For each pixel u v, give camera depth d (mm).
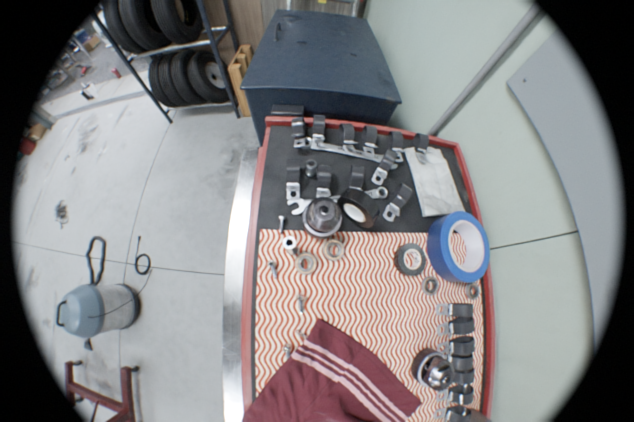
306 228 229
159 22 605
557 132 151
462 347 205
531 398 145
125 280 1002
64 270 912
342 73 485
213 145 1396
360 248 261
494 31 209
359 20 672
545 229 186
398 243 269
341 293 240
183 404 812
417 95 525
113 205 1146
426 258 267
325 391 193
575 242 140
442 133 430
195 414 802
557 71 127
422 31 429
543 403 125
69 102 1458
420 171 309
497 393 204
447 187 306
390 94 477
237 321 253
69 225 1027
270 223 260
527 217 217
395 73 655
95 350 795
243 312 257
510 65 204
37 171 1102
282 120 304
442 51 369
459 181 324
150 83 1000
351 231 269
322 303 234
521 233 228
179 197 1236
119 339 869
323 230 214
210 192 1273
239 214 303
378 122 569
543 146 181
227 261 278
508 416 167
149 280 1034
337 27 610
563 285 150
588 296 114
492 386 198
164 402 791
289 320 223
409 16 476
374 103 493
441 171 316
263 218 262
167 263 1088
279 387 189
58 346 712
